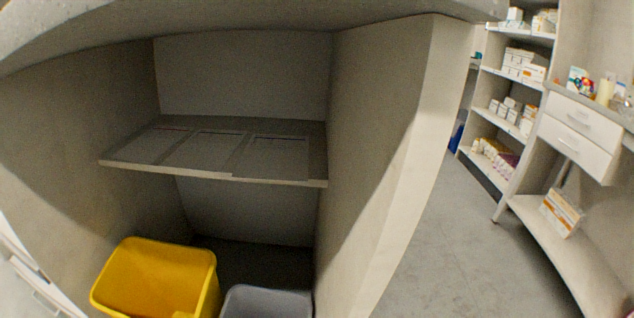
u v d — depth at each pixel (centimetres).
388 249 11.9
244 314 59.5
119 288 43.3
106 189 47.5
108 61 42.8
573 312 56.1
